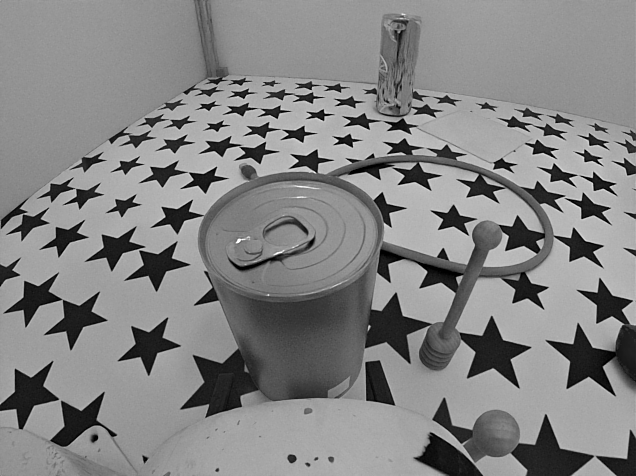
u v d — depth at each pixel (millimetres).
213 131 451
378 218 136
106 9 390
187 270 261
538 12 420
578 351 194
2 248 285
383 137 422
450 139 412
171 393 187
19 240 293
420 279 248
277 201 151
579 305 221
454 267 247
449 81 536
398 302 234
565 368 187
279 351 133
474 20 461
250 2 545
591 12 391
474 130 432
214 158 394
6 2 270
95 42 390
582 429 157
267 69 624
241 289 108
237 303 118
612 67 425
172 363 202
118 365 199
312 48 572
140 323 224
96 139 434
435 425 61
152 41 487
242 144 418
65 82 365
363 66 566
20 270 262
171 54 536
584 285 235
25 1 287
